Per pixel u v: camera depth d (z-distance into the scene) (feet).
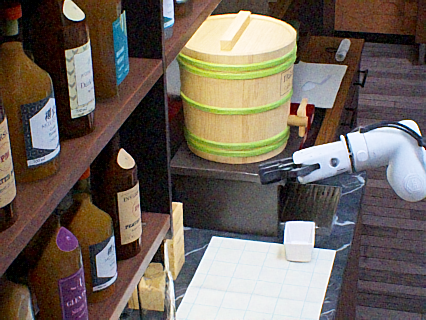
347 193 8.582
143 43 5.481
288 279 7.367
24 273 5.080
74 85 4.430
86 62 4.444
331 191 8.486
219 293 7.204
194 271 7.499
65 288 4.571
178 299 7.164
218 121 7.611
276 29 7.837
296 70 11.990
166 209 5.970
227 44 7.386
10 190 3.768
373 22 20.598
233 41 7.447
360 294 12.331
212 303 7.104
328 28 19.831
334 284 7.299
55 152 4.181
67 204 5.352
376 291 12.386
